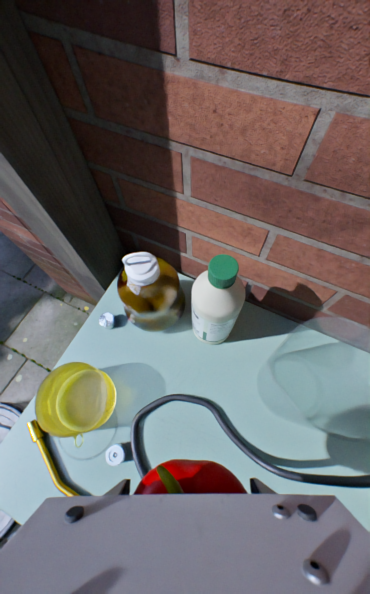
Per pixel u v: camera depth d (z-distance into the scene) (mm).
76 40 212
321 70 159
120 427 367
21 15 218
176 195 309
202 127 221
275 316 426
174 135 240
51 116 260
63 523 87
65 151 289
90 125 278
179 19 170
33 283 1277
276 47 159
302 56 157
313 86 166
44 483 344
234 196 269
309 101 173
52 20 209
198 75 190
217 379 389
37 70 234
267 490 135
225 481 147
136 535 80
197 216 325
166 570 69
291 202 244
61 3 196
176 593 64
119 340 419
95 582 67
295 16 147
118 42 198
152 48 190
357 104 164
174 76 198
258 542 77
